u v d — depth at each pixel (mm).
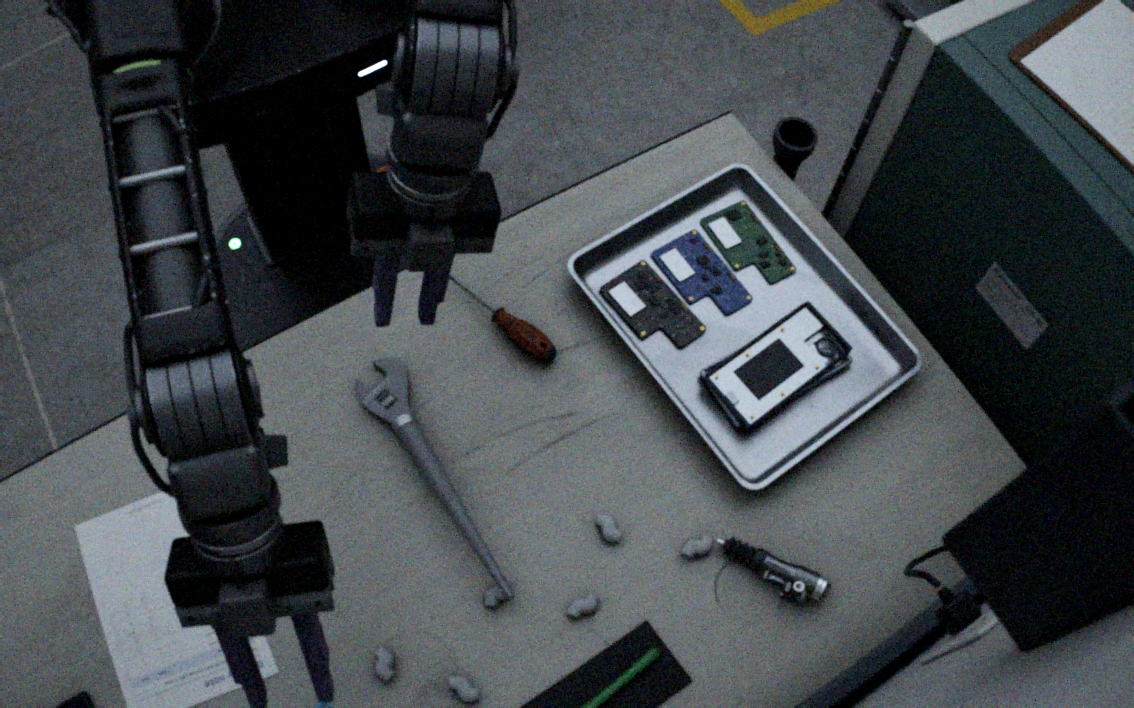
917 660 787
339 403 964
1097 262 848
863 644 871
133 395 582
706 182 1071
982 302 1033
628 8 2482
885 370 1004
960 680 518
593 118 2300
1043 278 927
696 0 2509
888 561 909
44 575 864
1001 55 906
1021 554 415
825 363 996
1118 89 893
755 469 948
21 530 883
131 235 618
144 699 816
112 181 581
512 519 917
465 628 867
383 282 792
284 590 639
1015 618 441
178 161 607
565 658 858
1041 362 986
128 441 934
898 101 1007
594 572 896
